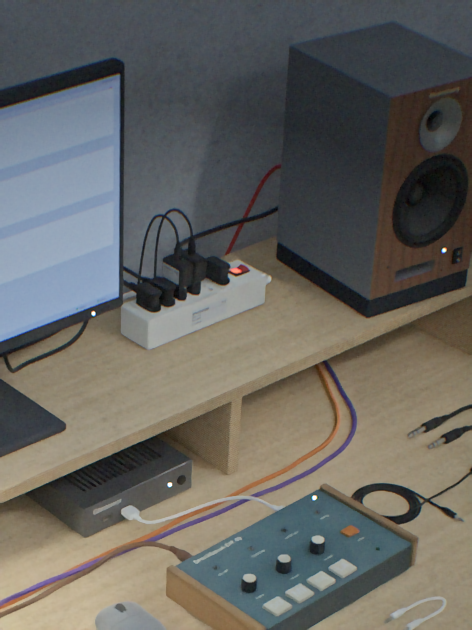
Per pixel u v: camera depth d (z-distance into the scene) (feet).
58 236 6.212
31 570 6.452
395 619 6.244
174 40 7.069
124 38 6.887
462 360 7.771
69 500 6.581
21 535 6.632
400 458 7.109
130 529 6.674
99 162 6.170
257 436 7.230
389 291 7.132
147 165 7.310
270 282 7.407
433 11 8.049
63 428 6.397
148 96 7.123
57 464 6.236
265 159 7.778
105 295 6.518
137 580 6.411
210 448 7.005
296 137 7.154
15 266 6.145
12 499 6.828
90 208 6.250
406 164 6.797
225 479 6.965
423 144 6.784
